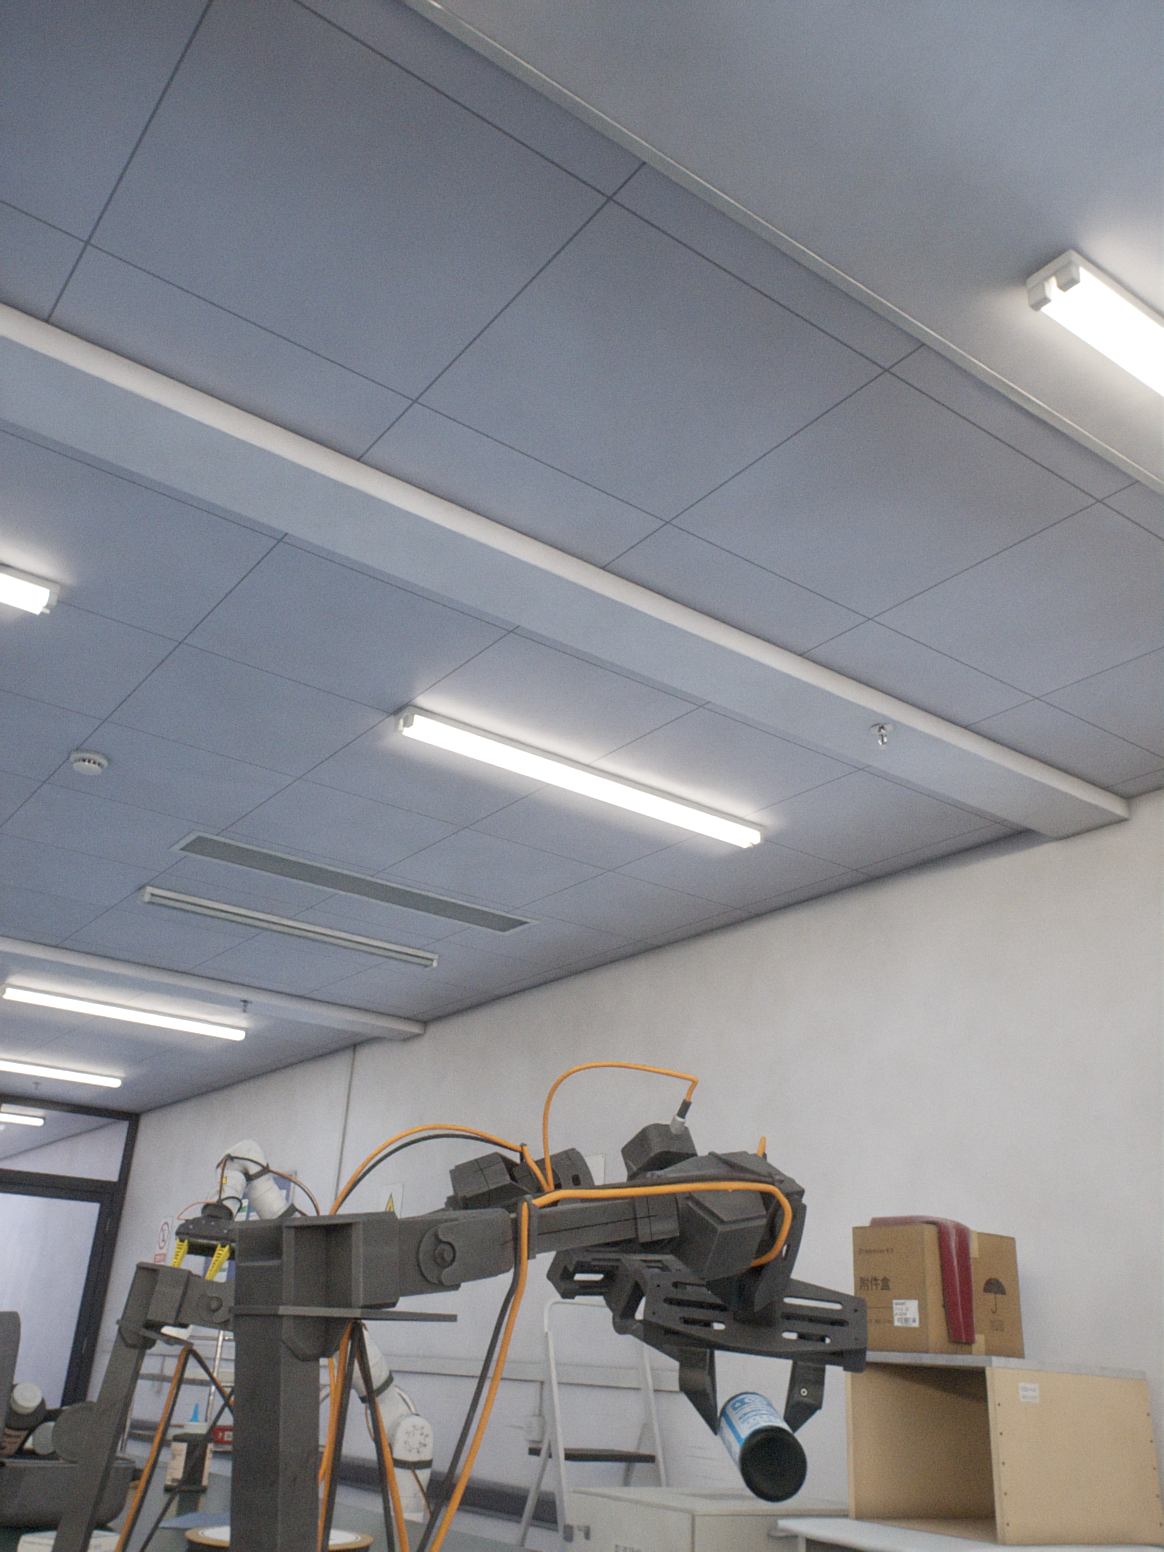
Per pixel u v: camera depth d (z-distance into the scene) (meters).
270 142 1.977
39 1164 12.332
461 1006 6.732
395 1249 0.621
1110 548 2.799
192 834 4.650
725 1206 0.799
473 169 2.000
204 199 2.082
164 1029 7.593
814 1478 4.209
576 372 2.391
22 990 6.827
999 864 4.279
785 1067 4.809
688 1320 0.943
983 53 1.786
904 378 2.361
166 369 2.447
